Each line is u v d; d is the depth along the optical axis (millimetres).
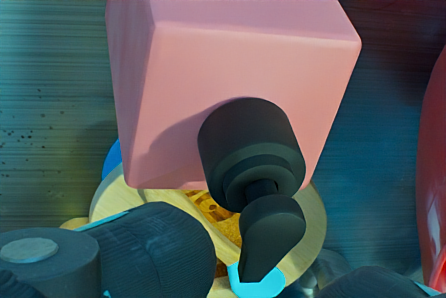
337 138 462
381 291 118
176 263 114
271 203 220
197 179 279
